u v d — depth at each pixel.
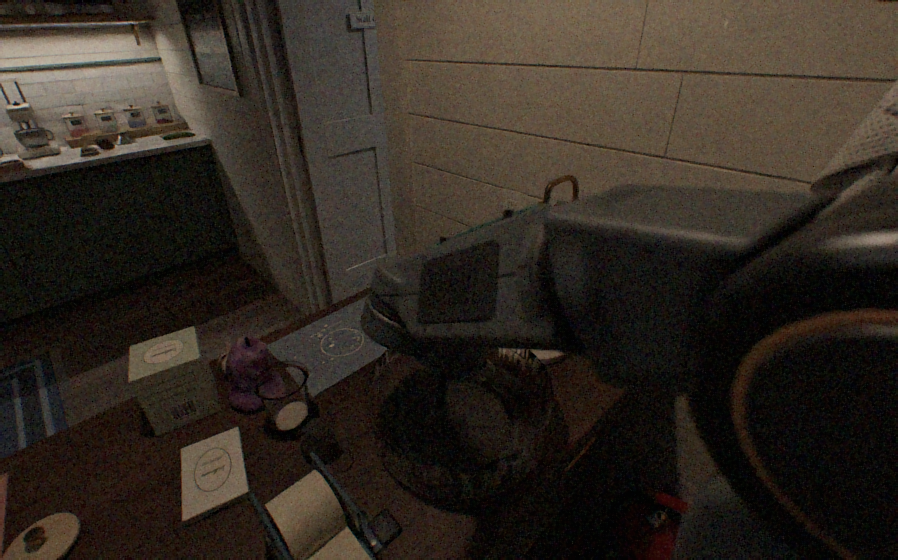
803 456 0.102
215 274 3.046
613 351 0.165
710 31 0.653
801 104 0.606
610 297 0.159
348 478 0.633
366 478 0.632
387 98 1.267
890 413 0.085
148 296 2.821
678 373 0.145
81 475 0.653
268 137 2.039
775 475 0.109
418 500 0.600
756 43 0.618
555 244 0.174
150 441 0.704
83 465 0.669
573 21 0.800
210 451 0.666
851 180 0.560
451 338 0.259
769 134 0.644
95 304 2.759
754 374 0.107
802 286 0.094
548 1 0.822
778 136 0.637
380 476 0.634
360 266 2.603
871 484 0.092
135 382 0.656
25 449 0.699
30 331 2.529
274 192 2.234
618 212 0.159
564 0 0.799
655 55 0.720
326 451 0.653
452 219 1.270
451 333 0.257
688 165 0.742
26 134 2.462
